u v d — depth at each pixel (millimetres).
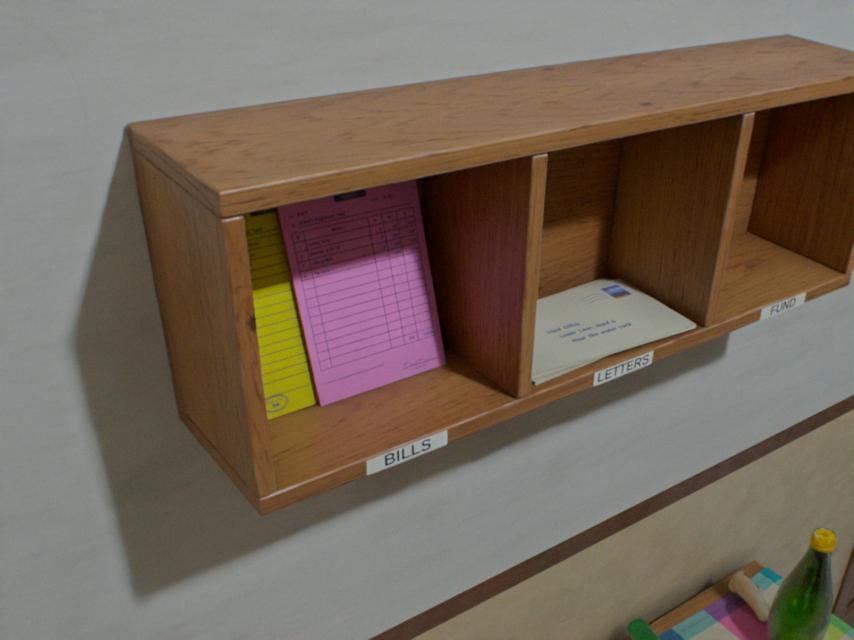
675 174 714
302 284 590
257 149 482
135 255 547
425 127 530
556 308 744
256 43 533
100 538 624
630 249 780
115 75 493
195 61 516
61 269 523
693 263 730
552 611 1045
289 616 778
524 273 586
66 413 566
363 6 564
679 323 735
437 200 637
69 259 524
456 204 620
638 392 947
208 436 574
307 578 770
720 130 668
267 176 450
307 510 733
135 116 510
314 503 735
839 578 1600
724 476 1152
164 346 587
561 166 720
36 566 603
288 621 780
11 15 449
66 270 525
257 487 529
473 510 867
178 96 519
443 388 645
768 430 1169
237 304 464
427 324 655
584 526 1003
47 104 479
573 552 1013
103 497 611
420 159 493
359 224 606
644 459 1015
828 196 834
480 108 569
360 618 838
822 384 1204
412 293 642
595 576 1068
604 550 1053
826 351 1167
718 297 733
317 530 751
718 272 717
